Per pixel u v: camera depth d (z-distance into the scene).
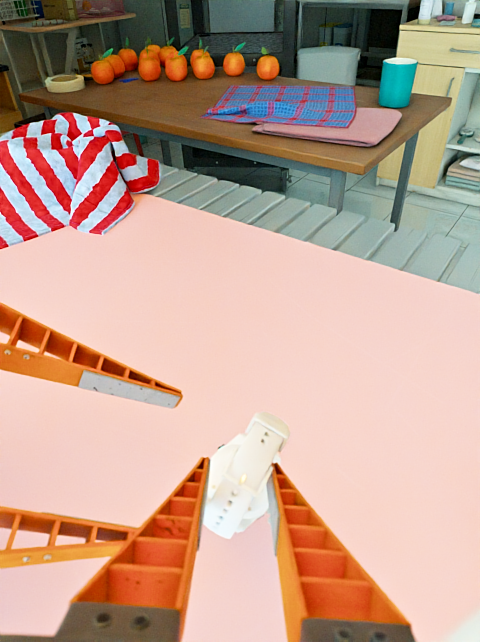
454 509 0.310
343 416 0.373
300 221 0.640
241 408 0.383
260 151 0.945
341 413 0.376
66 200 0.683
